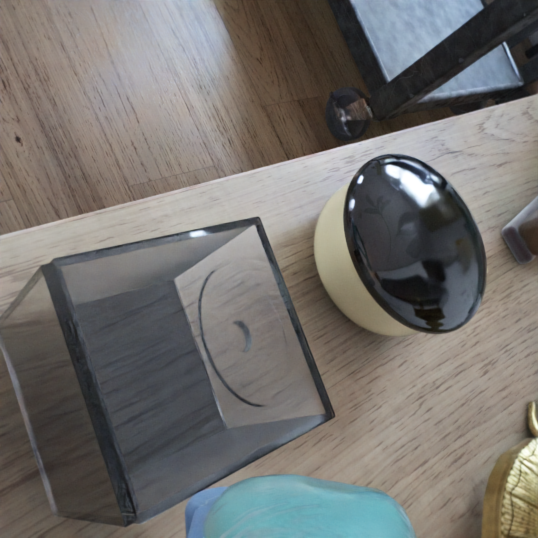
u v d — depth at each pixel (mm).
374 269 266
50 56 977
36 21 983
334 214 291
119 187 971
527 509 294
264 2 1330
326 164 349
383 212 273
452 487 323
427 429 326
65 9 1023
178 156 1059
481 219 423
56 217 894
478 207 426
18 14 968
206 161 1092
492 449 351
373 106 1185
